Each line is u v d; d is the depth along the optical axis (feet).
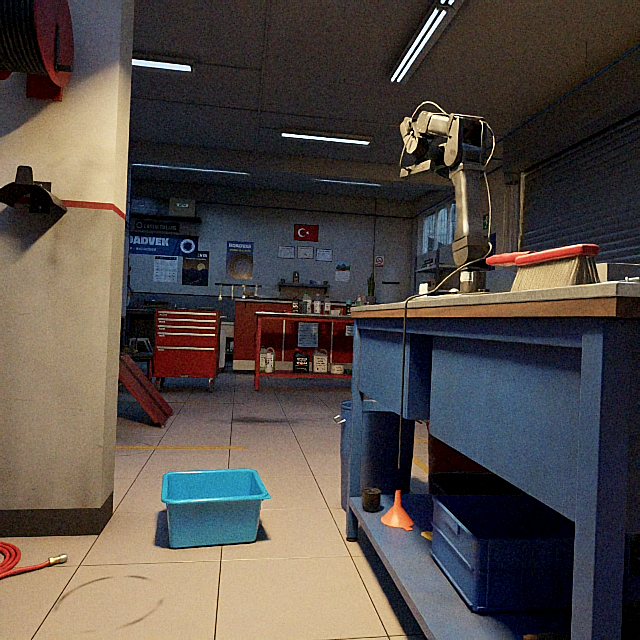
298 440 11.314
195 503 5.787
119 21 6.115
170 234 30.614
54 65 5.389
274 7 13.140
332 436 11.846
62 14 5.555
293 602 4.810
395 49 14.910
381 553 4.759
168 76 17.179
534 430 2.517
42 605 4.595
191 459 9.471
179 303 30.717
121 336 19.923
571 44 14.275
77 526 6.052
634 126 14.305
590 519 2.005
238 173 27.564
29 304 5.962
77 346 6.047
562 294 2.186
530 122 17.925
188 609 4.626
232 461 9.444
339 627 4.447
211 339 17.870
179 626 4.368
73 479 6.043
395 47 14.802
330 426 12.964
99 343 6.087
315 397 17.793
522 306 2.502
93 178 6.072
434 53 15.041
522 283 2.622
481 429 3.060
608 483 1.977
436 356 3.803
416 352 4.422
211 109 19.766
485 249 4.109
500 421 2.844
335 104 18.849
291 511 7.096
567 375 2.283
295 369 19.534
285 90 17.868
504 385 2.818
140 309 28.143
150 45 15.246
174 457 9.557
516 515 4.781
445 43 14.486
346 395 18.584
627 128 14.566
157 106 19.692
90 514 6.075
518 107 18.466
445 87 17.153
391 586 5.178
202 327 17.736
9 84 5.922
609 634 1.980
